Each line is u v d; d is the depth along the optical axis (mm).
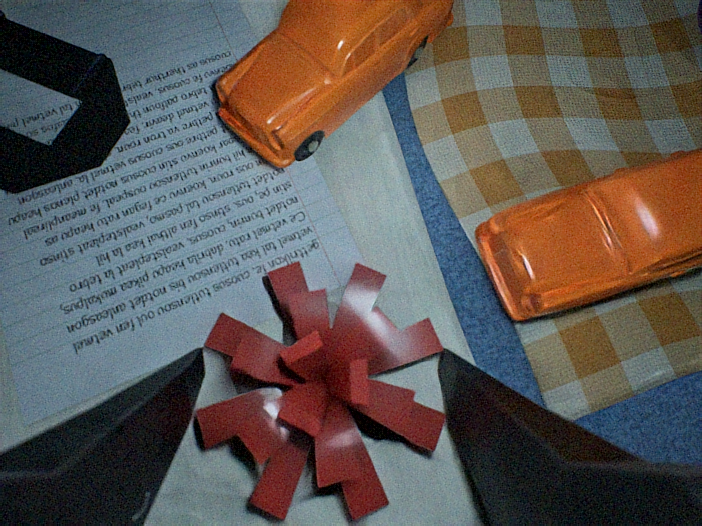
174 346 129
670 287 141
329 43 123
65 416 122
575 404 128
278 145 132
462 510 118
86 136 147
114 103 150
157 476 94
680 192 106
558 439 76
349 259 139
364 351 109
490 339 134
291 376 110
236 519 115
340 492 118
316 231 142
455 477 121
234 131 141
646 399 130
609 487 60
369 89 144
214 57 162
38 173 141
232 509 116
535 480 77
